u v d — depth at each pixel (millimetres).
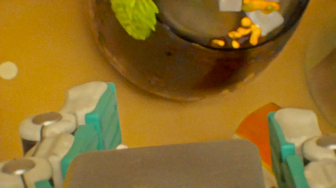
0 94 470
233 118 490
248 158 157
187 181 151
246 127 377
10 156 466
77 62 479
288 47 501
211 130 487
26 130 250
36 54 476
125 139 478
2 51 473
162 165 157
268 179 398
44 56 477
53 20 480
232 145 162
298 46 502
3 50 473
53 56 477
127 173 156
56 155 232
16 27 476
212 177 151
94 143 247
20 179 221
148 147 165
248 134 383
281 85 498
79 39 481
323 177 237
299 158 249
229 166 154
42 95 474
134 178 154
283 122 271
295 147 259
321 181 234
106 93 272
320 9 508
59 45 479
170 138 482
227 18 391
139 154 163
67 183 156
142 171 156
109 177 155
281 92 497
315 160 250
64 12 482
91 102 264
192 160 158
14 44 475
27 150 252
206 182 150
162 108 484
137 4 376
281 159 260
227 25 391
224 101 491
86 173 158
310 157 251
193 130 485
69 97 272
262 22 393
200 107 488
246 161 156
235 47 390
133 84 483
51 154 234
